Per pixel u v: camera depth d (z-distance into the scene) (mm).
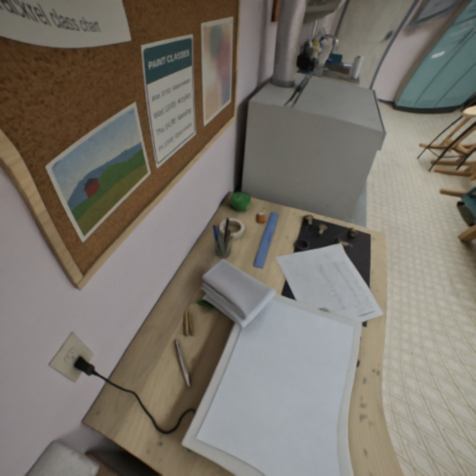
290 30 947
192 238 983
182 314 811
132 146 501
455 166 3237
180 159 696
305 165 1067
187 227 908
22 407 429
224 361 658
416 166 3214
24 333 379
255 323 727
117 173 484
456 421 1349
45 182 340
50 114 311
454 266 2040
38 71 288
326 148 986
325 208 1165
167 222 759
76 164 386
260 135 1054
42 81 293
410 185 2877
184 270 926
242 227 1047
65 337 478
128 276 647
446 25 4254
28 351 395
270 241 1027
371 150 917
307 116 934
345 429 539
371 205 2572
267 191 1223
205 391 660
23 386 412
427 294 1844
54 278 422
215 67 716
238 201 1119
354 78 2750
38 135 305
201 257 968
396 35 4449
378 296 862
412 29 4406
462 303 1799
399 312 1747
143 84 469
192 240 989
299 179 1119
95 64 349
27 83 282
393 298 1831
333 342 690
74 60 319
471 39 4142
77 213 419
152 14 421
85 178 414
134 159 518
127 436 570
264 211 1154
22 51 278
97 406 611
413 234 2303
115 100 418
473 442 1319
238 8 711
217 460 499
